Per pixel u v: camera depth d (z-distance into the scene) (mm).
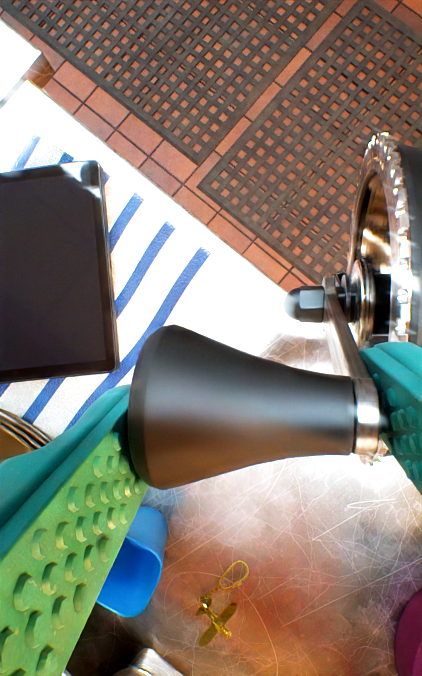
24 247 471
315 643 438
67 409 474
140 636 453
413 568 435
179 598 452
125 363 472
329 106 1396
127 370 471
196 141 1424
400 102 1377
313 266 1367
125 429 73
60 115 498
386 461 444
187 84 1441
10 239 473
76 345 459
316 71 1410
